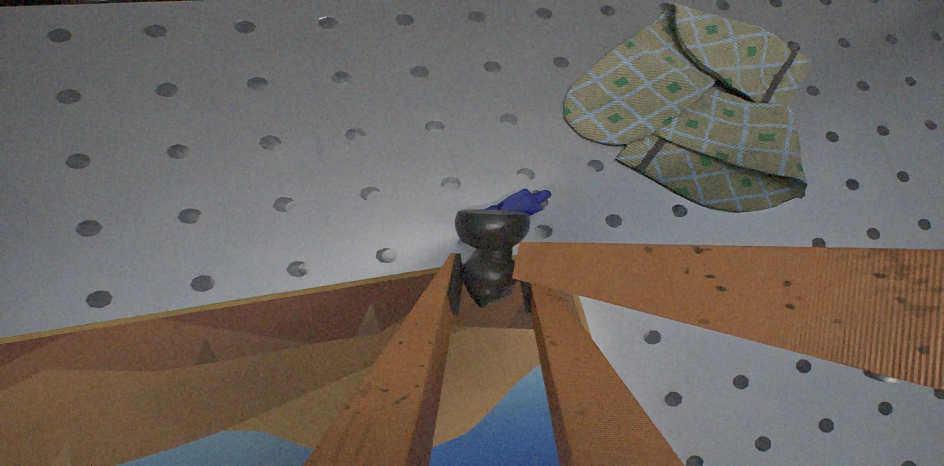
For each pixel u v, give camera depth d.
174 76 0.167
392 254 0.180
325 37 0.181
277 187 0.166
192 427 0.145
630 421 0.054
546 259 0.080
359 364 0.157
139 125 0.162
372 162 0.174
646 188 0.193
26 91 0.157
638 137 0.190
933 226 0.217
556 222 0.183
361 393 0.062
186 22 0.172
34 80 0.159
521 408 0.164
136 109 0.163
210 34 0.173
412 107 0.182
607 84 0.195
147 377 0.145
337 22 0.184
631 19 0.210
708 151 0.192
